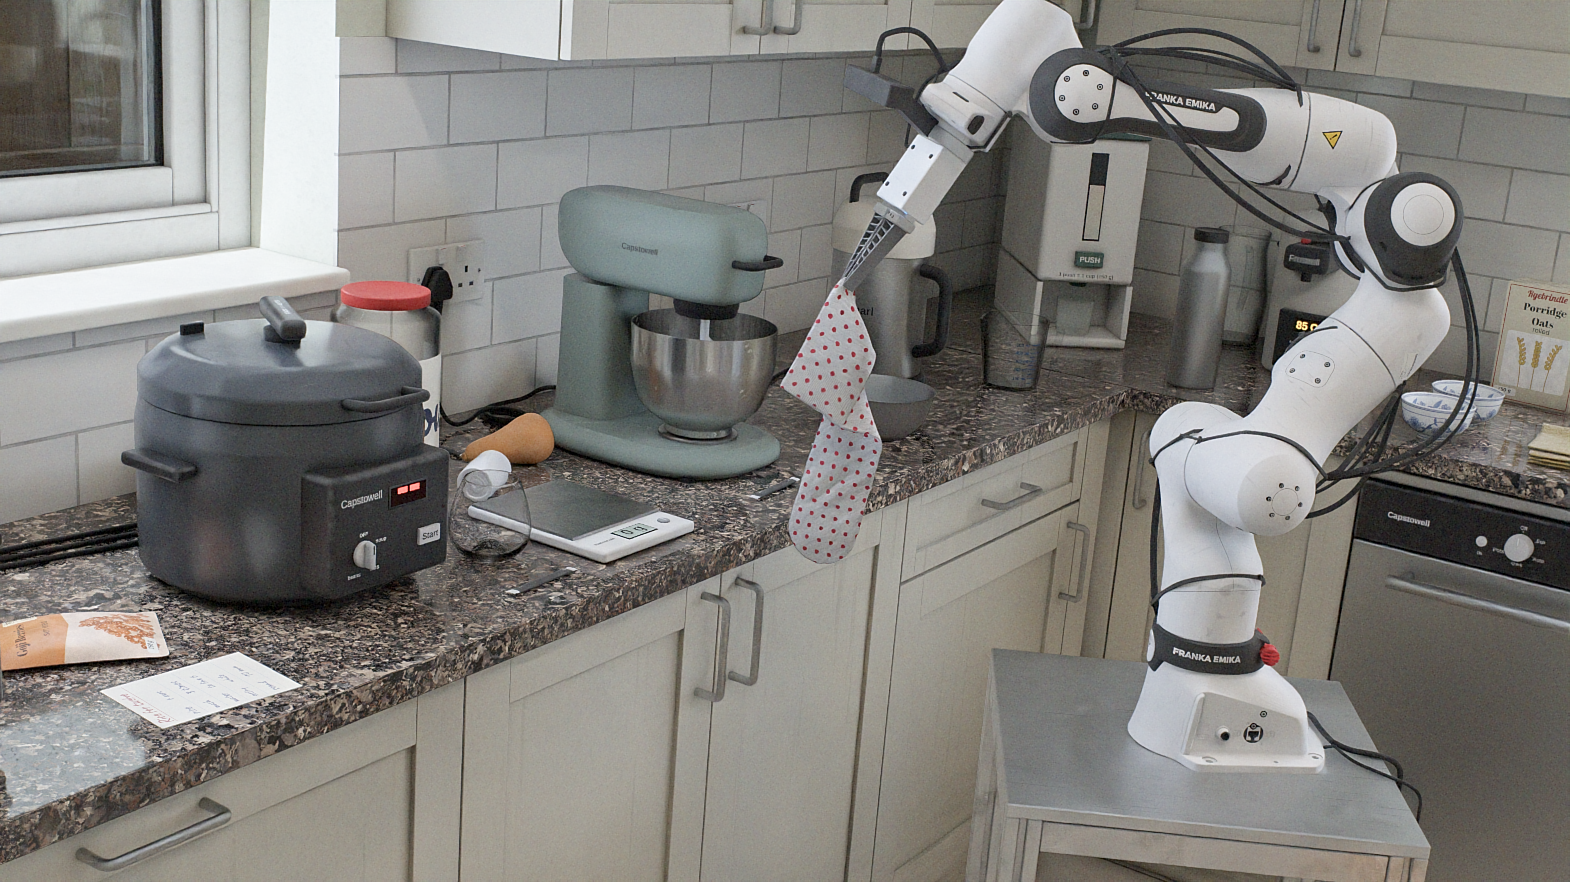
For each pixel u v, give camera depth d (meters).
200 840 1.713
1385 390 2.077
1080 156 3.359
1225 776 2.106
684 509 2.374
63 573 2.006
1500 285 3.404
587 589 2.077
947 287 2.974
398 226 2.547
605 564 2.158
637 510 2.293
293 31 2.436
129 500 2.249
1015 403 3.025
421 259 2.583
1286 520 2.004
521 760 2.081
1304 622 3.121
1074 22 3.363
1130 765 2.115
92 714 1.683
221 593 1.921
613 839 2.264
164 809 1.661
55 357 2.148
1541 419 3.189
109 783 1.566
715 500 2.419
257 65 2.488
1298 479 1.995
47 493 2.179
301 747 1.785
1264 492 1.988
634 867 2.315
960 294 3.869
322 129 2.439
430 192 2.582
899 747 2.828
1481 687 2.956
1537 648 2.895
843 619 2.614
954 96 2.070
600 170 2.870
